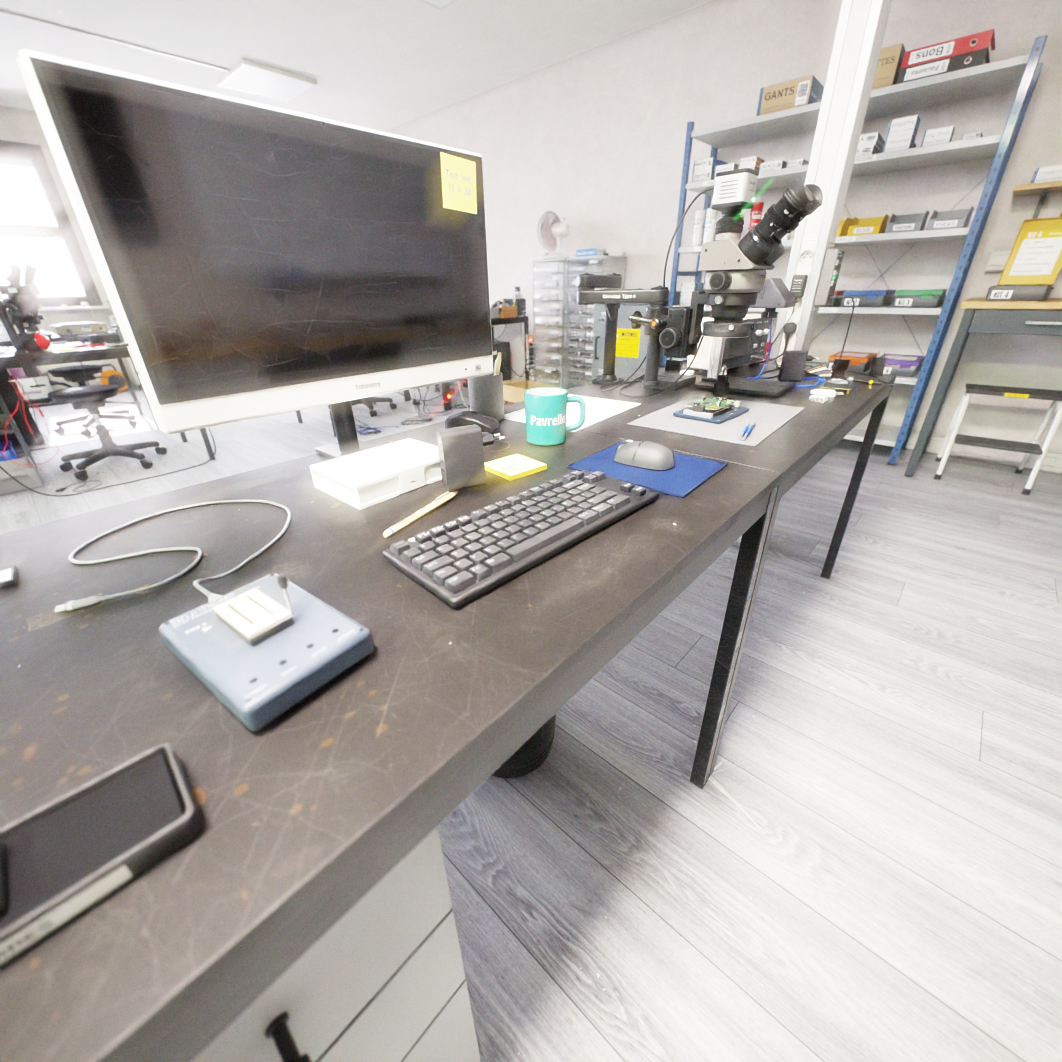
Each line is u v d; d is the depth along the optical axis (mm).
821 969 764
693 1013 721
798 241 1501
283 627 364
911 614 1566
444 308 787
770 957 778
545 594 449
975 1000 728
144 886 234
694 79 3203
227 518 614
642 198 3699
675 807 1004
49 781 286
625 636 456
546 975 764
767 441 865
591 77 3642
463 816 996
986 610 1577
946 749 1115
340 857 248
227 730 316
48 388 4882
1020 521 2144
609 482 668
